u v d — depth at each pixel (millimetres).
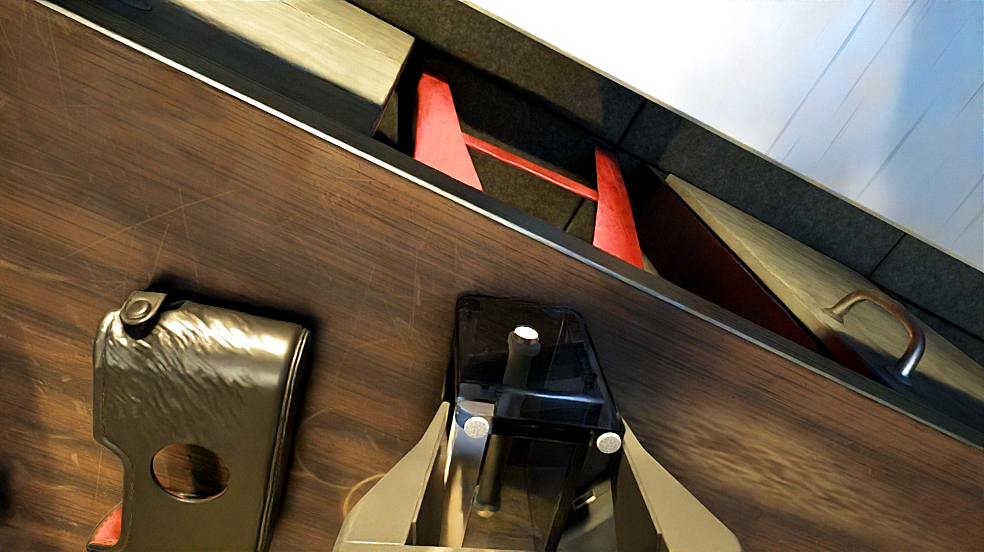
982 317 1208
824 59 210
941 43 209
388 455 327
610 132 1035
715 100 214
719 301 699
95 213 267
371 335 296
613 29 204
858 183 228
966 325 1215
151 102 249
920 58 210
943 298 1188
